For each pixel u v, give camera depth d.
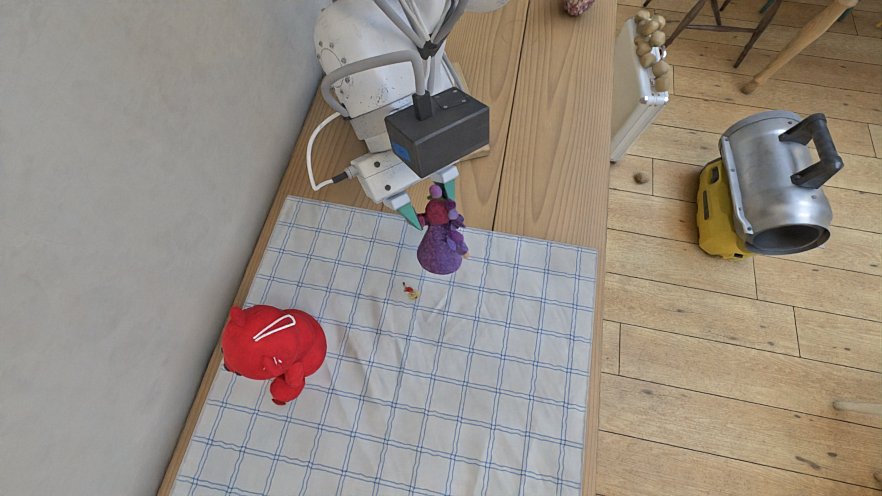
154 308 0.405
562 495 0.434
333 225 0.557
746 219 1.116
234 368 0.358
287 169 0.593
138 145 0.350
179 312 0.443
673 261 1.348
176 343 0.447
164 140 0.378
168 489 0.439
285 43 0.557
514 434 0.456
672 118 1.572
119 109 0.326
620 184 1.462
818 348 1.238
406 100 0.298
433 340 0.497
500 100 0.640
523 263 0.534
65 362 0.320
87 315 0.332
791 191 1.044
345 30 0.265
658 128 1.554
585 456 0.449
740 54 1.618
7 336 0.275
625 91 1.265
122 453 0.398
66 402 0.327
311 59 0.642
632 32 1.246
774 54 1.695
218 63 0.431
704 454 1.130
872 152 1.507
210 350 0.514
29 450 0.304
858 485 1.102
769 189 1.085
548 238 0.549
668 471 1.115
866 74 1.651
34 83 0.263
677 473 1.113
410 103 0.302
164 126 0.375
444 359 0.488
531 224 0.557
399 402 0.470
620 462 1.124
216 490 0.438
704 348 1.240
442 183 0.366
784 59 1.424
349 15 0.263
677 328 1.263
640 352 1.236
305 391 0.475
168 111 0.376
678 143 1.527
